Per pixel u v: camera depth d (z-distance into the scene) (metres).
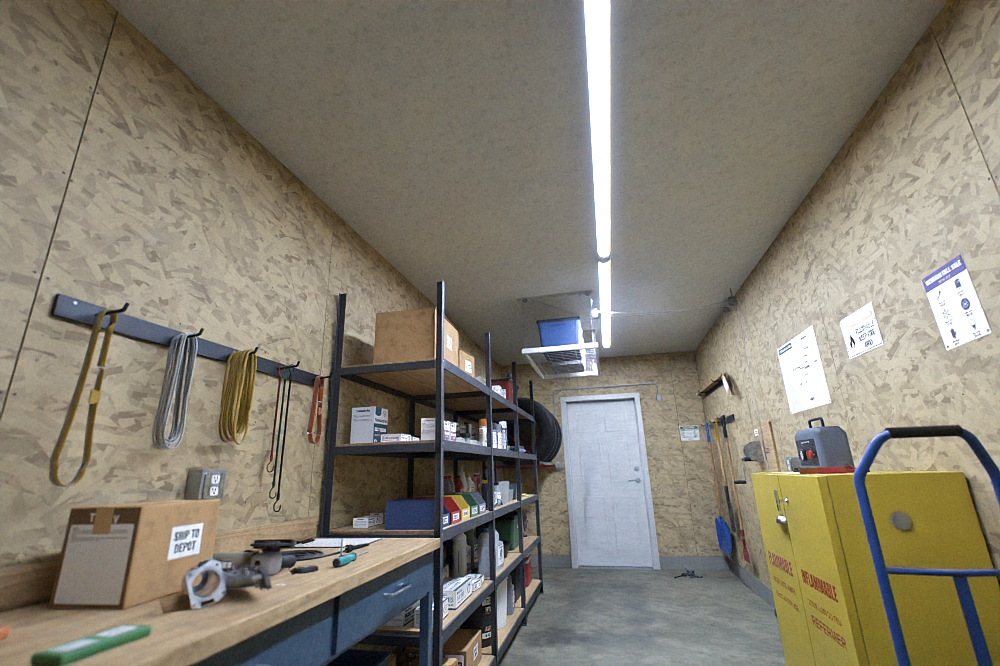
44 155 1.207
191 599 0.988
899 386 1.918
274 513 1.900
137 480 1.364
